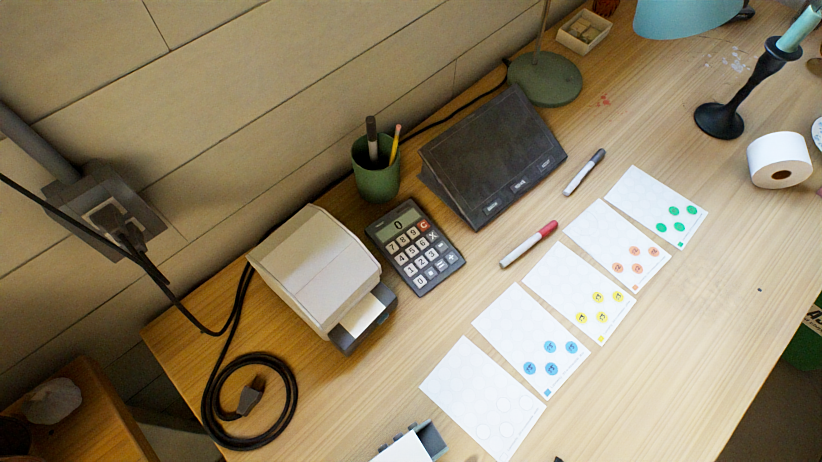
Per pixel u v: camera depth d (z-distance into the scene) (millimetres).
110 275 589
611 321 694
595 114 898
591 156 848
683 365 664
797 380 1397
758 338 685
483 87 929
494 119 798
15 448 497
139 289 646
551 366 659
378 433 614
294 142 678
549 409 632
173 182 563
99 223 454
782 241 767
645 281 727
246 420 619
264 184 692
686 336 685
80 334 620
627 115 898
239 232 726
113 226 453
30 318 543
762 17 1052
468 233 764
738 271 739
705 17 635
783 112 909
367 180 727
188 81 487
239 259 734
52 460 556
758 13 1059
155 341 668
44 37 369
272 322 685
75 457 558
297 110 638
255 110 582
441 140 761
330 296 595
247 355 655
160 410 928
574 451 607
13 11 344
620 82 942
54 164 423
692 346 678
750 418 1342
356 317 641
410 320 690
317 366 655
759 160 784
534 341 677
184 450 906
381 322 659
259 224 751
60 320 578
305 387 641
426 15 705
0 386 579
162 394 891
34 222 467
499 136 795
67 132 431
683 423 626
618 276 730
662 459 604
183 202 597
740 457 1291
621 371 658
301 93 621
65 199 437
